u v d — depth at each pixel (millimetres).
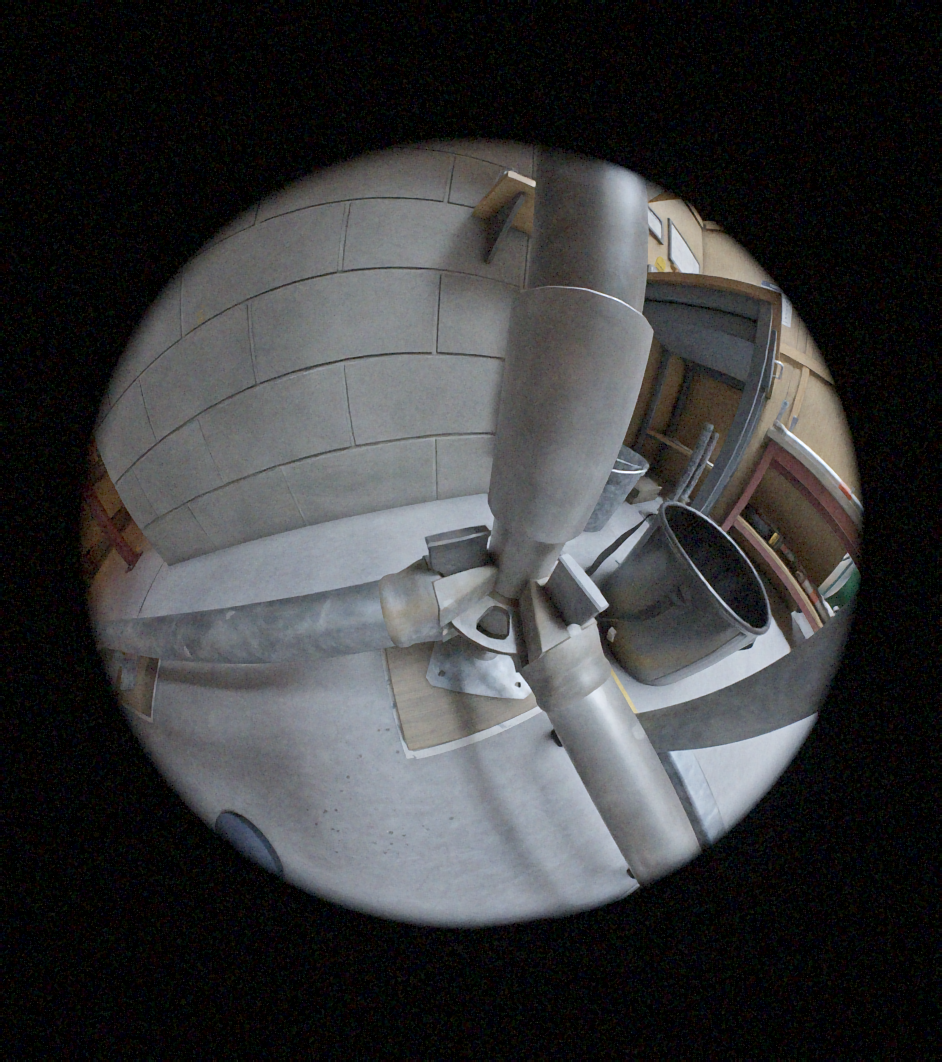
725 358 214
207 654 60
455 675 247
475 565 126
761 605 120
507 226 116
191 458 201
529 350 51
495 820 109
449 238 154
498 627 177
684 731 51
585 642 94
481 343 360
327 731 179
